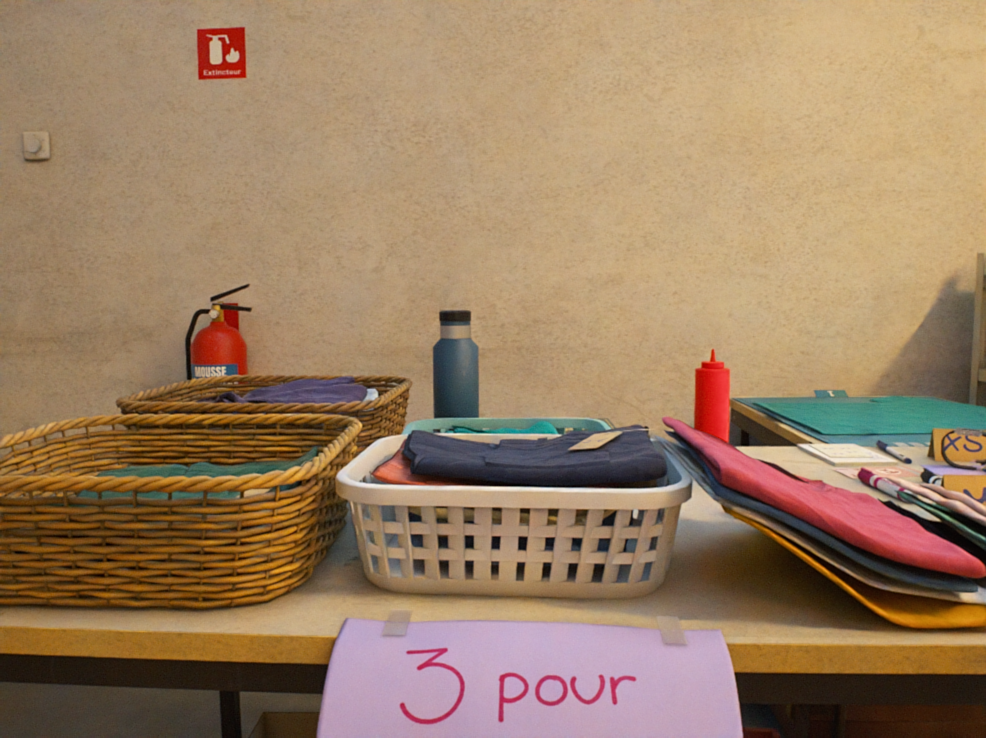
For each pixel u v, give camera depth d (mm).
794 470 1202
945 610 649
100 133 2308
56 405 2407
